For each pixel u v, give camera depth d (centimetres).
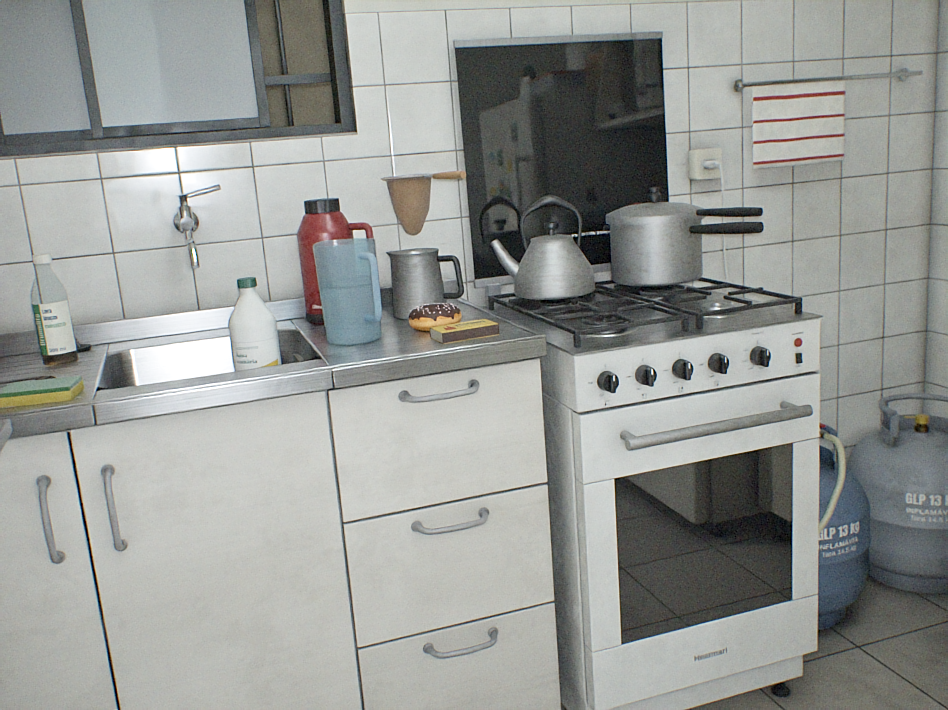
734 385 173.6
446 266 210.8
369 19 194.9
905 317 256.3
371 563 163.5
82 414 140.2
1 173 178.5
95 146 185.5
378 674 168.2
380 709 169.7
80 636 149.6
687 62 220.2
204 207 191.6
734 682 191.0
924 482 226.0
